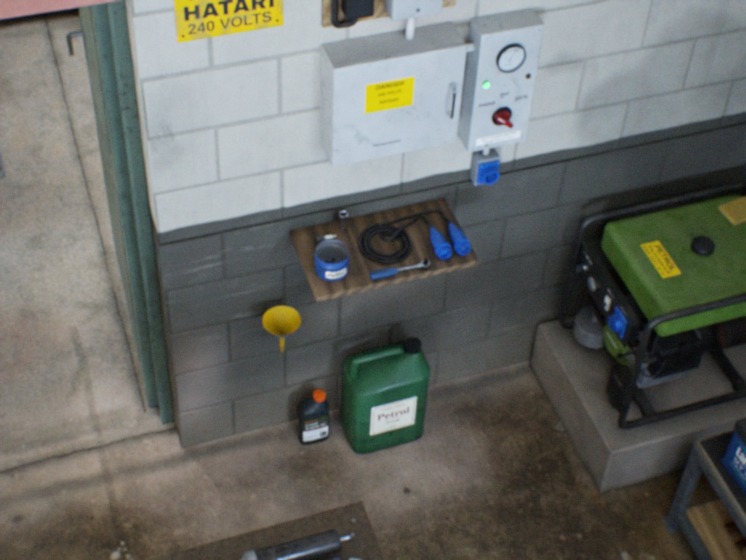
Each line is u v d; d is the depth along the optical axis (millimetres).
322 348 4271
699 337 4180
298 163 3647
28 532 4124
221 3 3177
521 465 4393
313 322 4160
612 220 4328
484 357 4629
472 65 3547
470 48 3500
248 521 4186
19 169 5422
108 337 4749
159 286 3970
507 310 4478
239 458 4369
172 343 3998
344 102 3384
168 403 4395
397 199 3893
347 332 4258
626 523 4237
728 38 3902
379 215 3887
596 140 4019
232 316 4006
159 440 4412
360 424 4278
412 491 4297
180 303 3883
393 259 3749
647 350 4107
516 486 4329
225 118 3441
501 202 4068
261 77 3386
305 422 4326
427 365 4237
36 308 4842
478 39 3463
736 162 4341
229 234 3751
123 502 4222
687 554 4158
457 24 3496
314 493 4277
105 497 4233
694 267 3996
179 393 4179
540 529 4207
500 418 4540
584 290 4559
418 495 4287
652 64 3866
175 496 4247
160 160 3466
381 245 3790
